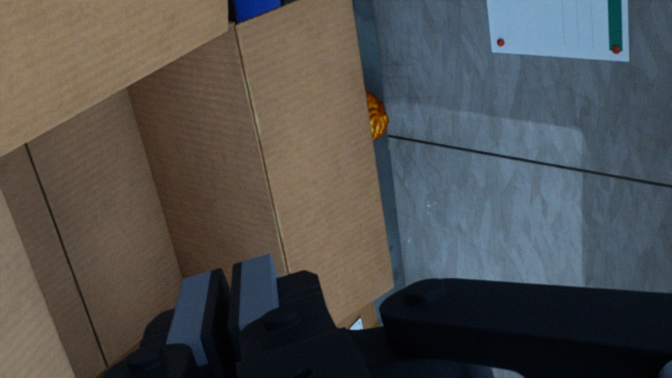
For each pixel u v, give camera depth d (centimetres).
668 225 94.1
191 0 59.6
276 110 68.7
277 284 14.9
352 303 80.9
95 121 73.8
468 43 98.6
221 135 71.3
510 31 94.5
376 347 11.2
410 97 106.9
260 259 15.2
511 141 101.1
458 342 9.9
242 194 73.4
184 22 59.9
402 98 107.7
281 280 15.1
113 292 78.9
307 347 9.1
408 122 108.9
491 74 98.6
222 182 74.3
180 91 71.6
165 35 58.8
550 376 9.1
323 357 8.7
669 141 89.7
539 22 91.9
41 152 70.1
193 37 61.3
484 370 10.7
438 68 102.5
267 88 67.6
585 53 90.6
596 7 87.5
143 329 82.7
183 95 71.6
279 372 8.6
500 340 9.4
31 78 50.8
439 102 104.7
